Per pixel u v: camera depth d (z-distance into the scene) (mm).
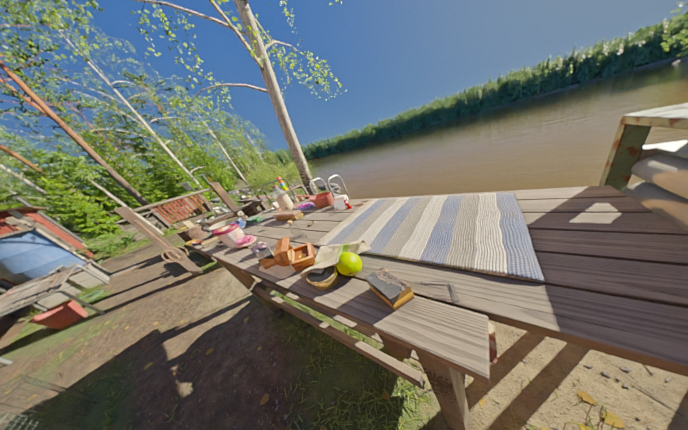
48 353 1524
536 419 571
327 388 791
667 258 284
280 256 482
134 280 2562
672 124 342
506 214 495
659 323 216
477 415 609
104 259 4301
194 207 7267
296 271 521
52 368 1345
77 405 1022
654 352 195
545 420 565
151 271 2718
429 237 493
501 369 700
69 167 3862
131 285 2423
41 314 1834
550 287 289
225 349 1111
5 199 9318
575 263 317
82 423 923
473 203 610
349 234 637
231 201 2456
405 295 321
